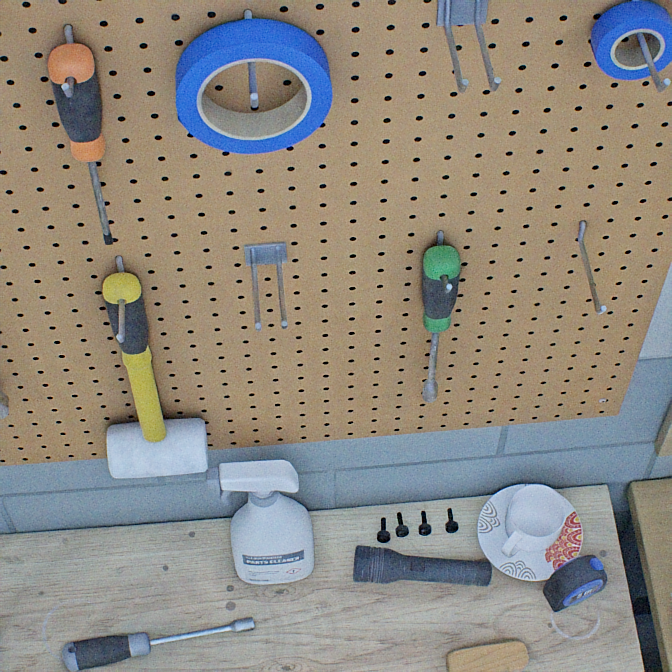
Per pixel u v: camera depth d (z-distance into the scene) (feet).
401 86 3.361
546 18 3.200
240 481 4.674
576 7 3.176
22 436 4.670
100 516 5.440
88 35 3.108
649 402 5.055
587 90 3.432
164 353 4.302
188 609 5.311
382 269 4.024
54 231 3.720
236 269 3.955
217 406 4.616
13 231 3.701
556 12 3.185
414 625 5.274
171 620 5.285
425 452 5.220
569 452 5.341
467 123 3.503
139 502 5.362
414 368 4.524
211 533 5.487
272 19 3.126
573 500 5.560
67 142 3.416
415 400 4.707
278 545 5.033
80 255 3.825
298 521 4.999
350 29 3.177
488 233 3.920
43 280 3.909
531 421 4.920
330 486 5.392
